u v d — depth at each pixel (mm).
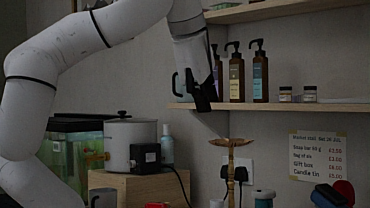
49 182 1113
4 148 1003
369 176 1589
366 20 1587
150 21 1088
